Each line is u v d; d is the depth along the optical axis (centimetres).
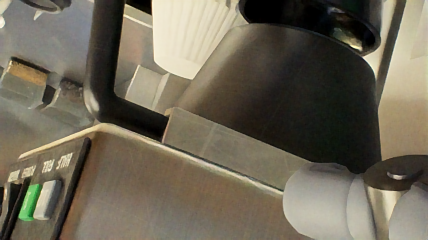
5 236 60.4
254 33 65.2
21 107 216.2
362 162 62.2
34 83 218.1
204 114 62.0
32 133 216.5
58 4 123.1
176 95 144.0
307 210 13.2
